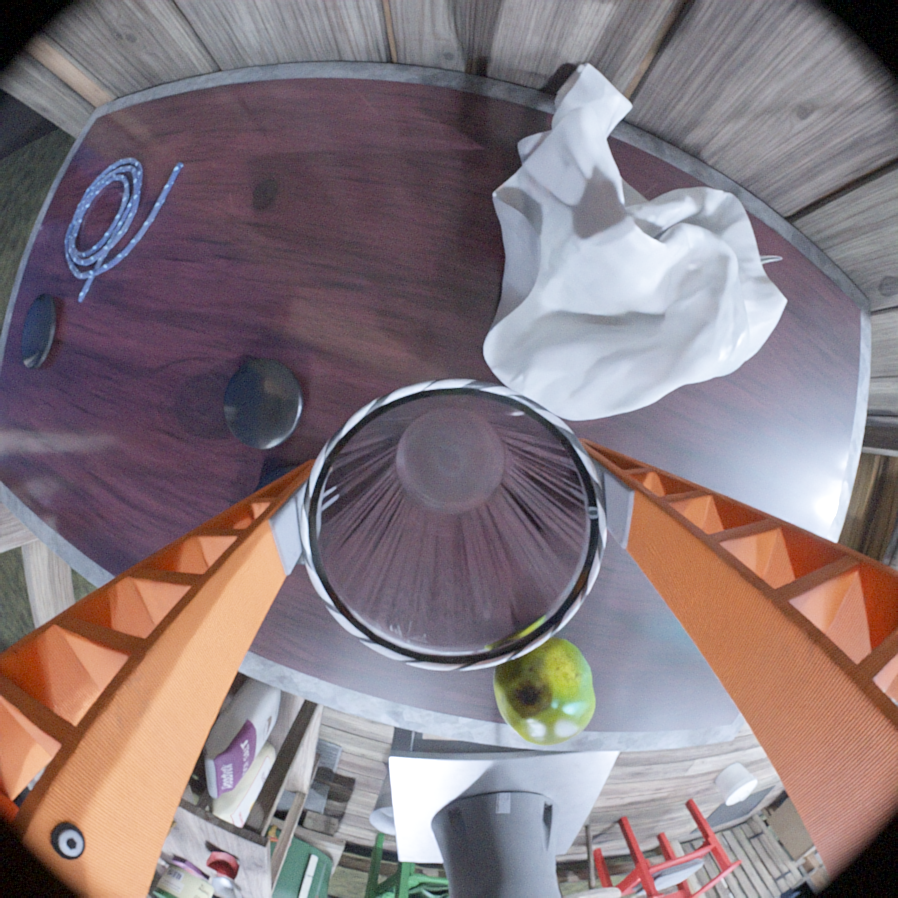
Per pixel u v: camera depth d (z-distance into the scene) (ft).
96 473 0.716
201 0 0.316
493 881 0.914
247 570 0.170
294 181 0.660
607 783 3.969
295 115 0.641
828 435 0.700
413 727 0.776
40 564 1.072
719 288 0.427
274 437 0.667
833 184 0.432
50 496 0.724
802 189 0.526
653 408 0.699
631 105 0.550
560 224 0.492
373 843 4.138
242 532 0.182
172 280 0.677
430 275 0.680
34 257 0.657
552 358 0.614
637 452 0.706
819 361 0.683
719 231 0.529
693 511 0.182
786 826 3.151
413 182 0.662
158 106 0.621
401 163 0.657
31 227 3.272
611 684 0.753
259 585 0.180
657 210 0.500
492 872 0.968
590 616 0.736
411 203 0.666
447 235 0.672
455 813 1.408
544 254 0.573
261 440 0.667
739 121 0.465
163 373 0.695
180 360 0.693
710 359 0.458
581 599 0.239
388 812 3.383
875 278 0.577
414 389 0.228
